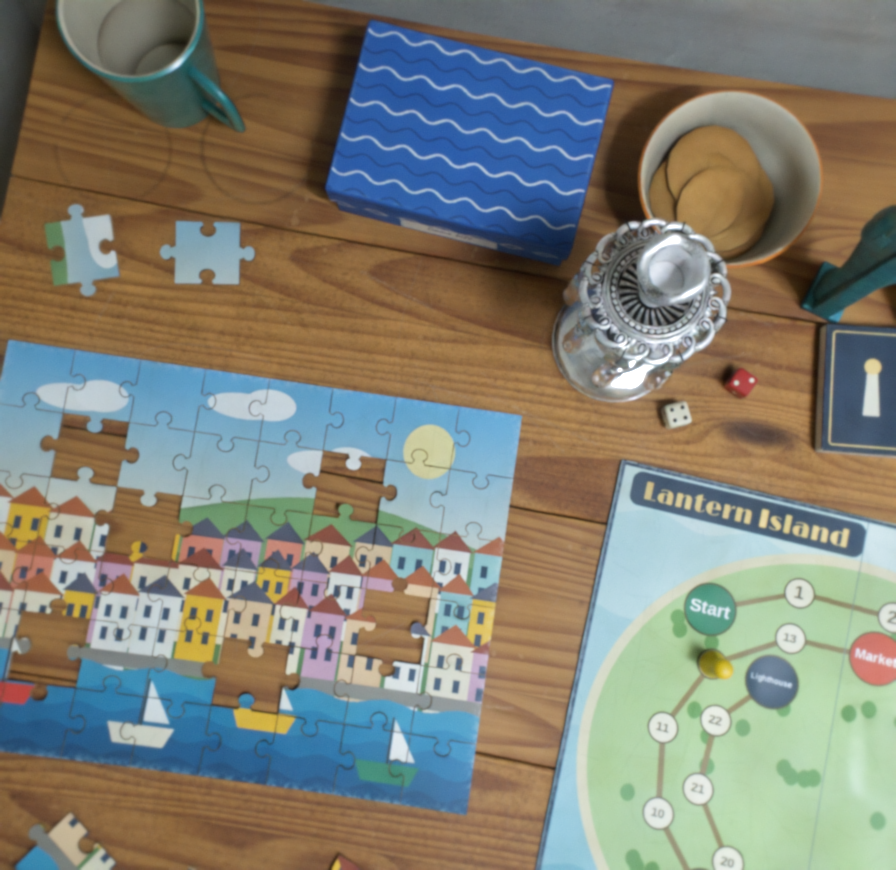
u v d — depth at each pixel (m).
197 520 0.697
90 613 0.691
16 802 0.682
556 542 0.698
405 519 0.697
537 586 0.695
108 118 0.733
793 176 0.698
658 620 0.690
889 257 0.591
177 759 0.681
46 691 0.690
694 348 0.565
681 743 0.681
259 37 0.739
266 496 0.699
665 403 0.709
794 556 0.694
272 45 0.738
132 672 0.687
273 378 0.712
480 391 0.710
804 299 0.712
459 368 0.712
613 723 0.683
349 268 0.720
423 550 0.694
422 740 0.681
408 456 0.701
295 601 0.691
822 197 0.724
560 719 0.686
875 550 0.695
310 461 0.701
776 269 0.719
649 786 0.678
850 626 0.689
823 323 0.717
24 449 0.703
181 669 0.687
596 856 0.674
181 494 0.699
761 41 0.742
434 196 0.674
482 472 0.700
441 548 0.694
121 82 0.633
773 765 0.680
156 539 0.700
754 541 0.696
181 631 0.691
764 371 0.711
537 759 0.683
